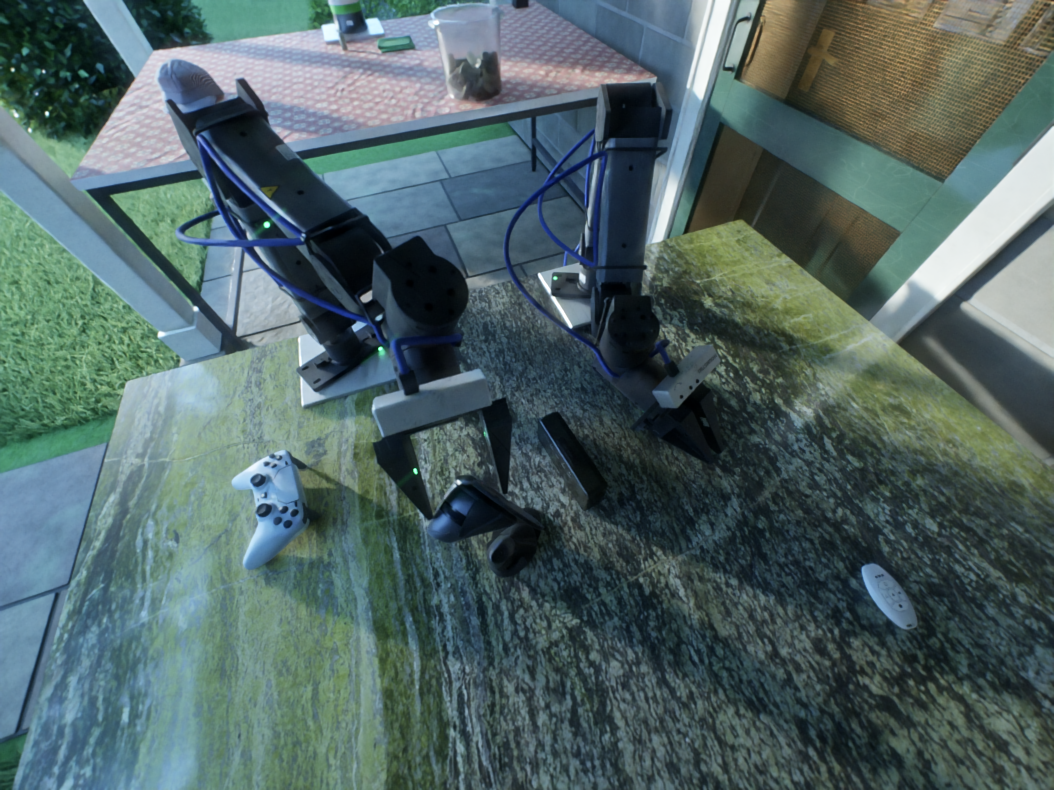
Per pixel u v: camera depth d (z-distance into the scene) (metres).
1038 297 0.785
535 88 1.406
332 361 0.763
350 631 0.524
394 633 0.521
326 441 0.692
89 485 1.538
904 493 0.604
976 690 0.467
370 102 1.385
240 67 1.657
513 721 0.465
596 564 0.561
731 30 1.219
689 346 0.789
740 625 0.513
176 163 1.173
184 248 2.403
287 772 0.446
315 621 0.532
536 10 2.019
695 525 0.588
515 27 1.856
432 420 0.312
